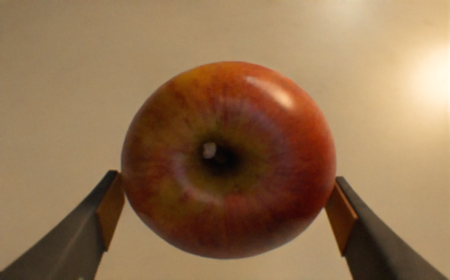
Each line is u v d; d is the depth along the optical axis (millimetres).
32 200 296
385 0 479
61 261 69
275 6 454
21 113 352
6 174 310
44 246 73
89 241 85
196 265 270
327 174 96
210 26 427
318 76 382
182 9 448
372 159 325
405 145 334
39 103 360
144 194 92
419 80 385
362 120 350
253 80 93
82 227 83
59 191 303
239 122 89
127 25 430
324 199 99
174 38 414
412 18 457
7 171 312
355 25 437
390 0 480
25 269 64
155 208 92
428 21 457
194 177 91
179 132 90
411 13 465
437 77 390
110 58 396
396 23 447
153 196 91
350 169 319
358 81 380
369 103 363
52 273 65
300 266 270
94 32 424
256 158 91
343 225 101
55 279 64
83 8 457
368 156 327
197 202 90
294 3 460
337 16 447
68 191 303
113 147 329
